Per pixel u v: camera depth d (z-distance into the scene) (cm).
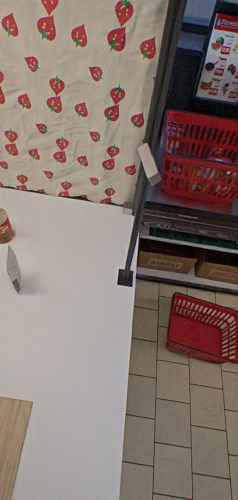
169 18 64.3
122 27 71.0
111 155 102.5
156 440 157.0
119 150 100.7
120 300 99.5
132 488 145.3
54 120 93.5
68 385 84.2
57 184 116.4
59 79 83.0
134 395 167.6
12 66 82.1
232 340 172.8
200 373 177.3
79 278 102.5
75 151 103.8
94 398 83.0
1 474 71.5
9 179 119.1
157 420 162.0
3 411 78.5
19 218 113.9
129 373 173.7
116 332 93.6
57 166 108.9
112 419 80.7
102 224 116.0
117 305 98.5
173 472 150.2
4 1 69.9
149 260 190.8
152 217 146.5
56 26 72.5
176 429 160.5
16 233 110.1
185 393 170.6
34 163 110.1
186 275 200.1
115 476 74.1
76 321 94.3
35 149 104.4
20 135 100.5
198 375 176.6
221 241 163.3
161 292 203.7
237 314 174.1
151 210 142.4
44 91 86.0
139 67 77.9
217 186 126.9
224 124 131.4
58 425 78.8
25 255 105.5
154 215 145.0
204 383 174.4
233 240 152.6
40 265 103.9
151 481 147.4
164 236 161.6
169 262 189.9
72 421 79.6
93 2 67.7
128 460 151.2
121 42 73.7
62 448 76.2
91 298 99.0
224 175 120.6
